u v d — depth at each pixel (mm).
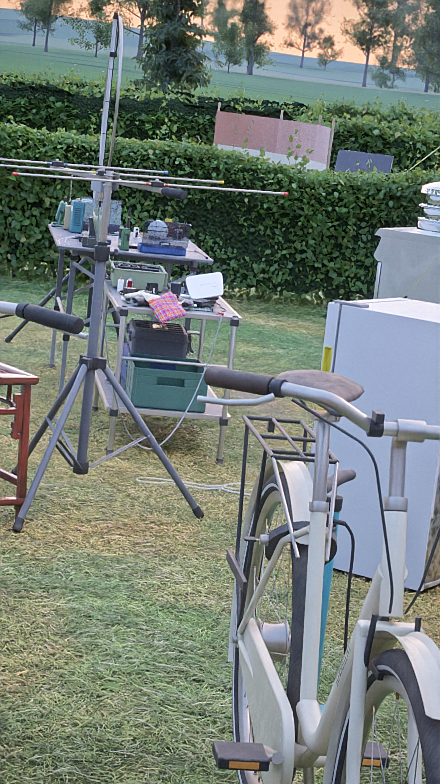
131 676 4682
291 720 3323
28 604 5191
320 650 4422
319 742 3199
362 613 2939
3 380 5990
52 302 11910
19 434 6083
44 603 5212
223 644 5035
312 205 12713
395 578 2843
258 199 12533
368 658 2821
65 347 8294
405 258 11373
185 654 4896
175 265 12565
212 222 12619
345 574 5902
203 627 5121
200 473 7179
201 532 6261
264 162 12616
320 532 3438
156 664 4775
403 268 11385
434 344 5656
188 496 6412
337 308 5837
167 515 6414
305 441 3832
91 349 6271
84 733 4235
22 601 5229
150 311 7252
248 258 12681
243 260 12684
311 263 12739
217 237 12642
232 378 2870
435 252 11271
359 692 2814
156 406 7353
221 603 5431
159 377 7714
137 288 7813
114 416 7283
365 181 12676
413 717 2622
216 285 7567
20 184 12352
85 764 4032
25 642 4862
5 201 12401
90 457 7245
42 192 12435
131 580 5564
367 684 2892
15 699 4419
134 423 8061
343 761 3024
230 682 4664
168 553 5936
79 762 4063
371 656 2934
